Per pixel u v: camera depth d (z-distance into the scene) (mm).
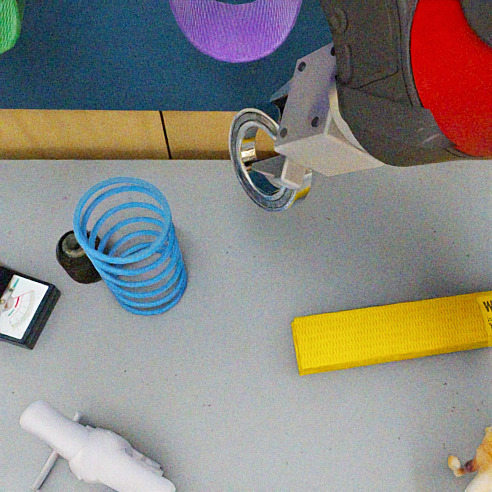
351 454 521
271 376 539
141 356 533
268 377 539
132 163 606
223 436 515
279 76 505
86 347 530
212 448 510
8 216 569
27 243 561
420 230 615
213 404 524
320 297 574
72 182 590
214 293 563
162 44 459
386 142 265
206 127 591
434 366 561
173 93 516
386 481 516
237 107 541
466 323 545
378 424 534
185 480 498
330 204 614
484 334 543
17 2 315
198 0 367
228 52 368
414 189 633
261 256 583
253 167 396
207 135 604
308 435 523
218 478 502
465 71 206
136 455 437
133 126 581
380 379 550
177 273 510
